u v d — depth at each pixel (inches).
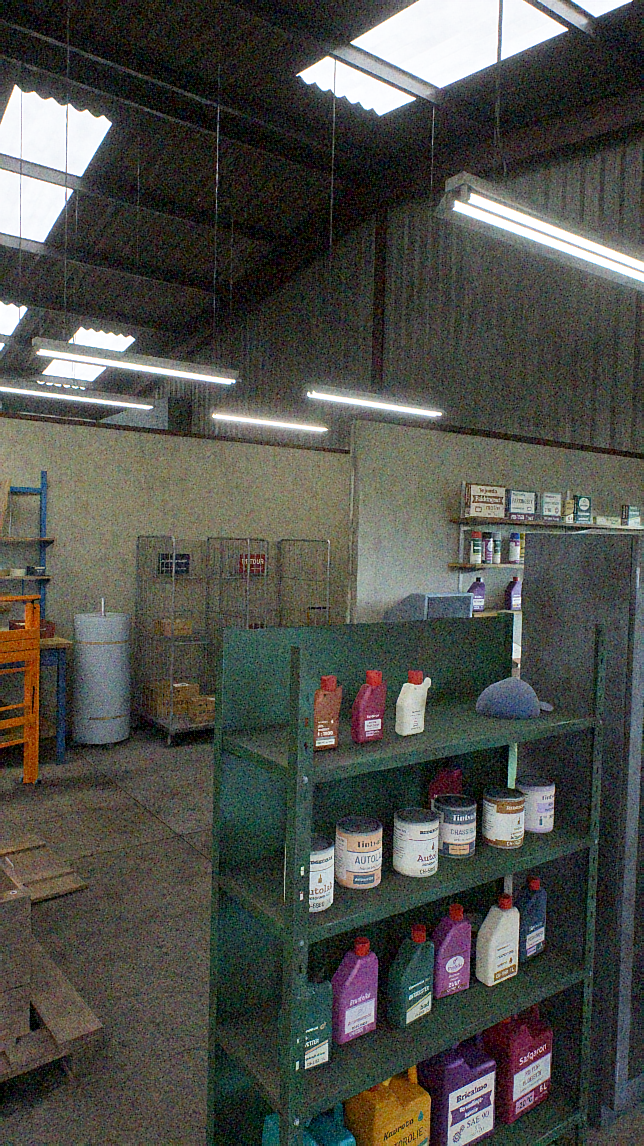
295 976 59.01
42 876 142.41
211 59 272.24
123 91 292.75
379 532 174.09
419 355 334.94
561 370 272.68
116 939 124.52
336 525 307.92
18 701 239.39
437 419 325.34
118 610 256.82
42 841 158.44
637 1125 87.46
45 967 106.28
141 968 116.41
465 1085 75.60
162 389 568.36
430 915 86.84
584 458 216.42
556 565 91.45
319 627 75.93
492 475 194.84
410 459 178.48
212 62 277.02
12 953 89.18
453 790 81.69
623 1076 85.86
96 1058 93.61
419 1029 70.40
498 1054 80.62
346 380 377.54
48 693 244.65
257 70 278.49
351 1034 68.25
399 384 344.29
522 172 287.28
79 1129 84.75
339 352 382.40
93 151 331.92
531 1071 81.50
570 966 81.56
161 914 133.07
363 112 304.20
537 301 280.04
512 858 74.46
